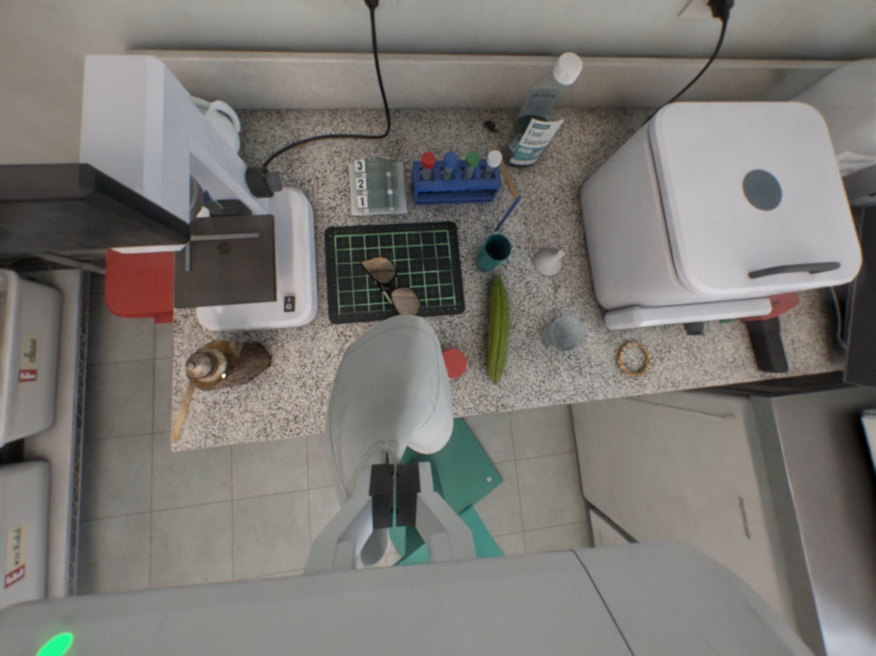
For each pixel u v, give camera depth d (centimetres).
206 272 40.5
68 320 112.9
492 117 62.2
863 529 58.8
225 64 48.2
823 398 61.6
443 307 55.7
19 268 116.1
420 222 57.7
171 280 84.7
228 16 44.9
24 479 97.8
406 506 12.1
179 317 51.2
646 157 43.6
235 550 126.1
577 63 41.9
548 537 139.6
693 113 42.2
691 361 59.7
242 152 55.9
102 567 120.7
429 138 60.2
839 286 65.6
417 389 22.4
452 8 46.7
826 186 42.9
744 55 59.9
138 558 122.3
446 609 7.8
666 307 49.7
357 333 53.8
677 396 85.7
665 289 43.2
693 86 61.7
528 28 50.7
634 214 46.6
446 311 55.7
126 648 6.8
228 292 40.5
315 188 56.5
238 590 7.9
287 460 132.6
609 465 118.5
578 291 59.2
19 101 55.0
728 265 39.6
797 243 41.1
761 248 40.4
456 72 53.5
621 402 108.8
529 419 145.7
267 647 6.9
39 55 47.7
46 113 57.9
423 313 55.2
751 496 68.7
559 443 145.7
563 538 140.2
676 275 41.1
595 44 54.7
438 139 60.3
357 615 7.5
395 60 50.5
